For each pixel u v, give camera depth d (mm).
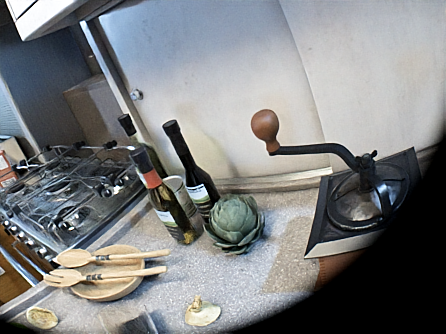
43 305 384
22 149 1595
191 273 401
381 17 354
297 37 464
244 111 593
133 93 772
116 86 800
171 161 780
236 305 271
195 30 624
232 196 457
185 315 288
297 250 332
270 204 506
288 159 542
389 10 342
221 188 640
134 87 790
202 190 535
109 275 403
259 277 315
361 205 221
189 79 667
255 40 541
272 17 508
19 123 1441
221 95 622
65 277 432
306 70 464
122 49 779
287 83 515
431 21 288
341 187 281
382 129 372
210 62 620
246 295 286
